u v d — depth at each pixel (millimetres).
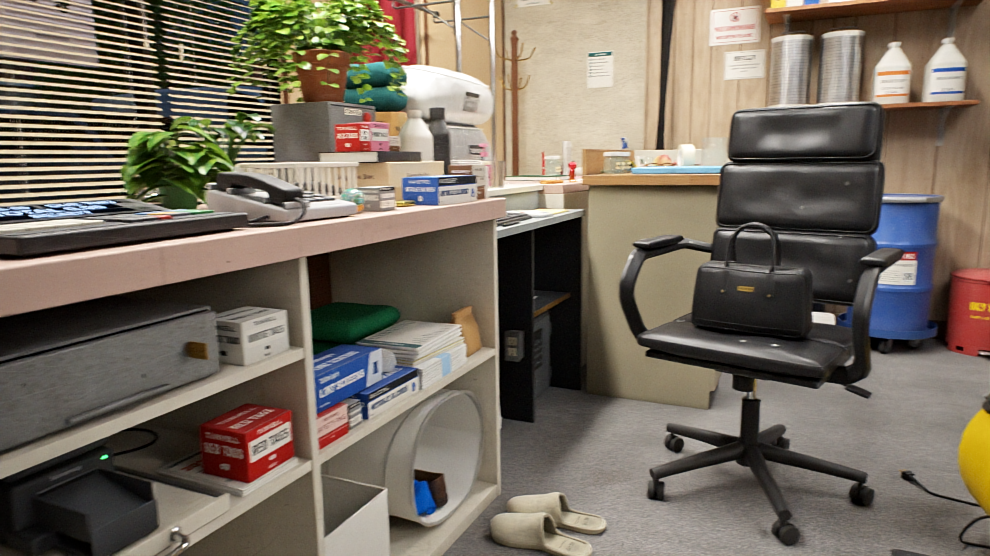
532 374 2450
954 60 3116
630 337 2667
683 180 2451
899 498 1899
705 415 2532
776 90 3463
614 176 2556
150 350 890
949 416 2486
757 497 1917
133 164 1282
